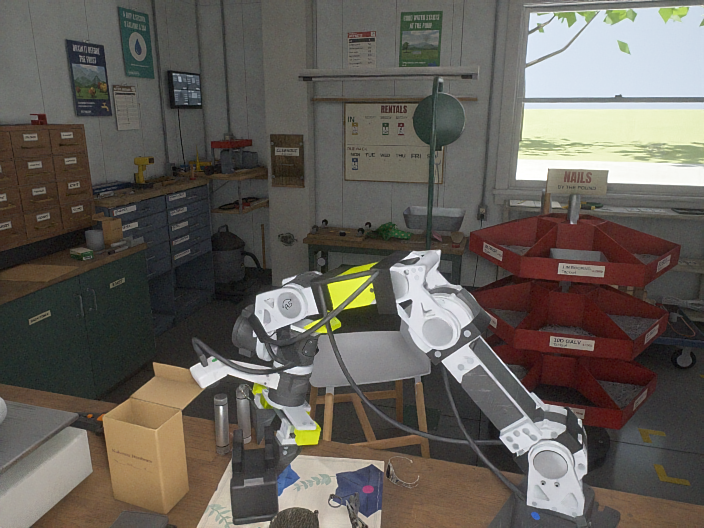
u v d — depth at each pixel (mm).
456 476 778
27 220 2429
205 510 710
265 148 4333
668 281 3765
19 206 2383
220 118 4372
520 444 614
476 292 2320
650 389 2160
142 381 2895
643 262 1973
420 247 3753
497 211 3961
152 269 3313
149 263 3285
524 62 3723
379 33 3856
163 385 767
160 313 3628
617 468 2199
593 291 2130
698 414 2592
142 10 3570
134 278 2786
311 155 4154
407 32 3801
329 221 4349
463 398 2731
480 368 616
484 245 2141
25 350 2159
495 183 3911
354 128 4058
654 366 3078
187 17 4073
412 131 3960
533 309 2041
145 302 2890
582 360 2200
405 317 628
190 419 920
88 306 2481
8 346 2081
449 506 719
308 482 764
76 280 2396
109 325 2628
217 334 3503
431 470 791
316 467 796
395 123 3979
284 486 756
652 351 3270
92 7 3143
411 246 3777
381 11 3812
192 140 4266
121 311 2707
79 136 2690
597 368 2263
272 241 4362
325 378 1983
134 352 2832
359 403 2282
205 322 3701
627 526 685
